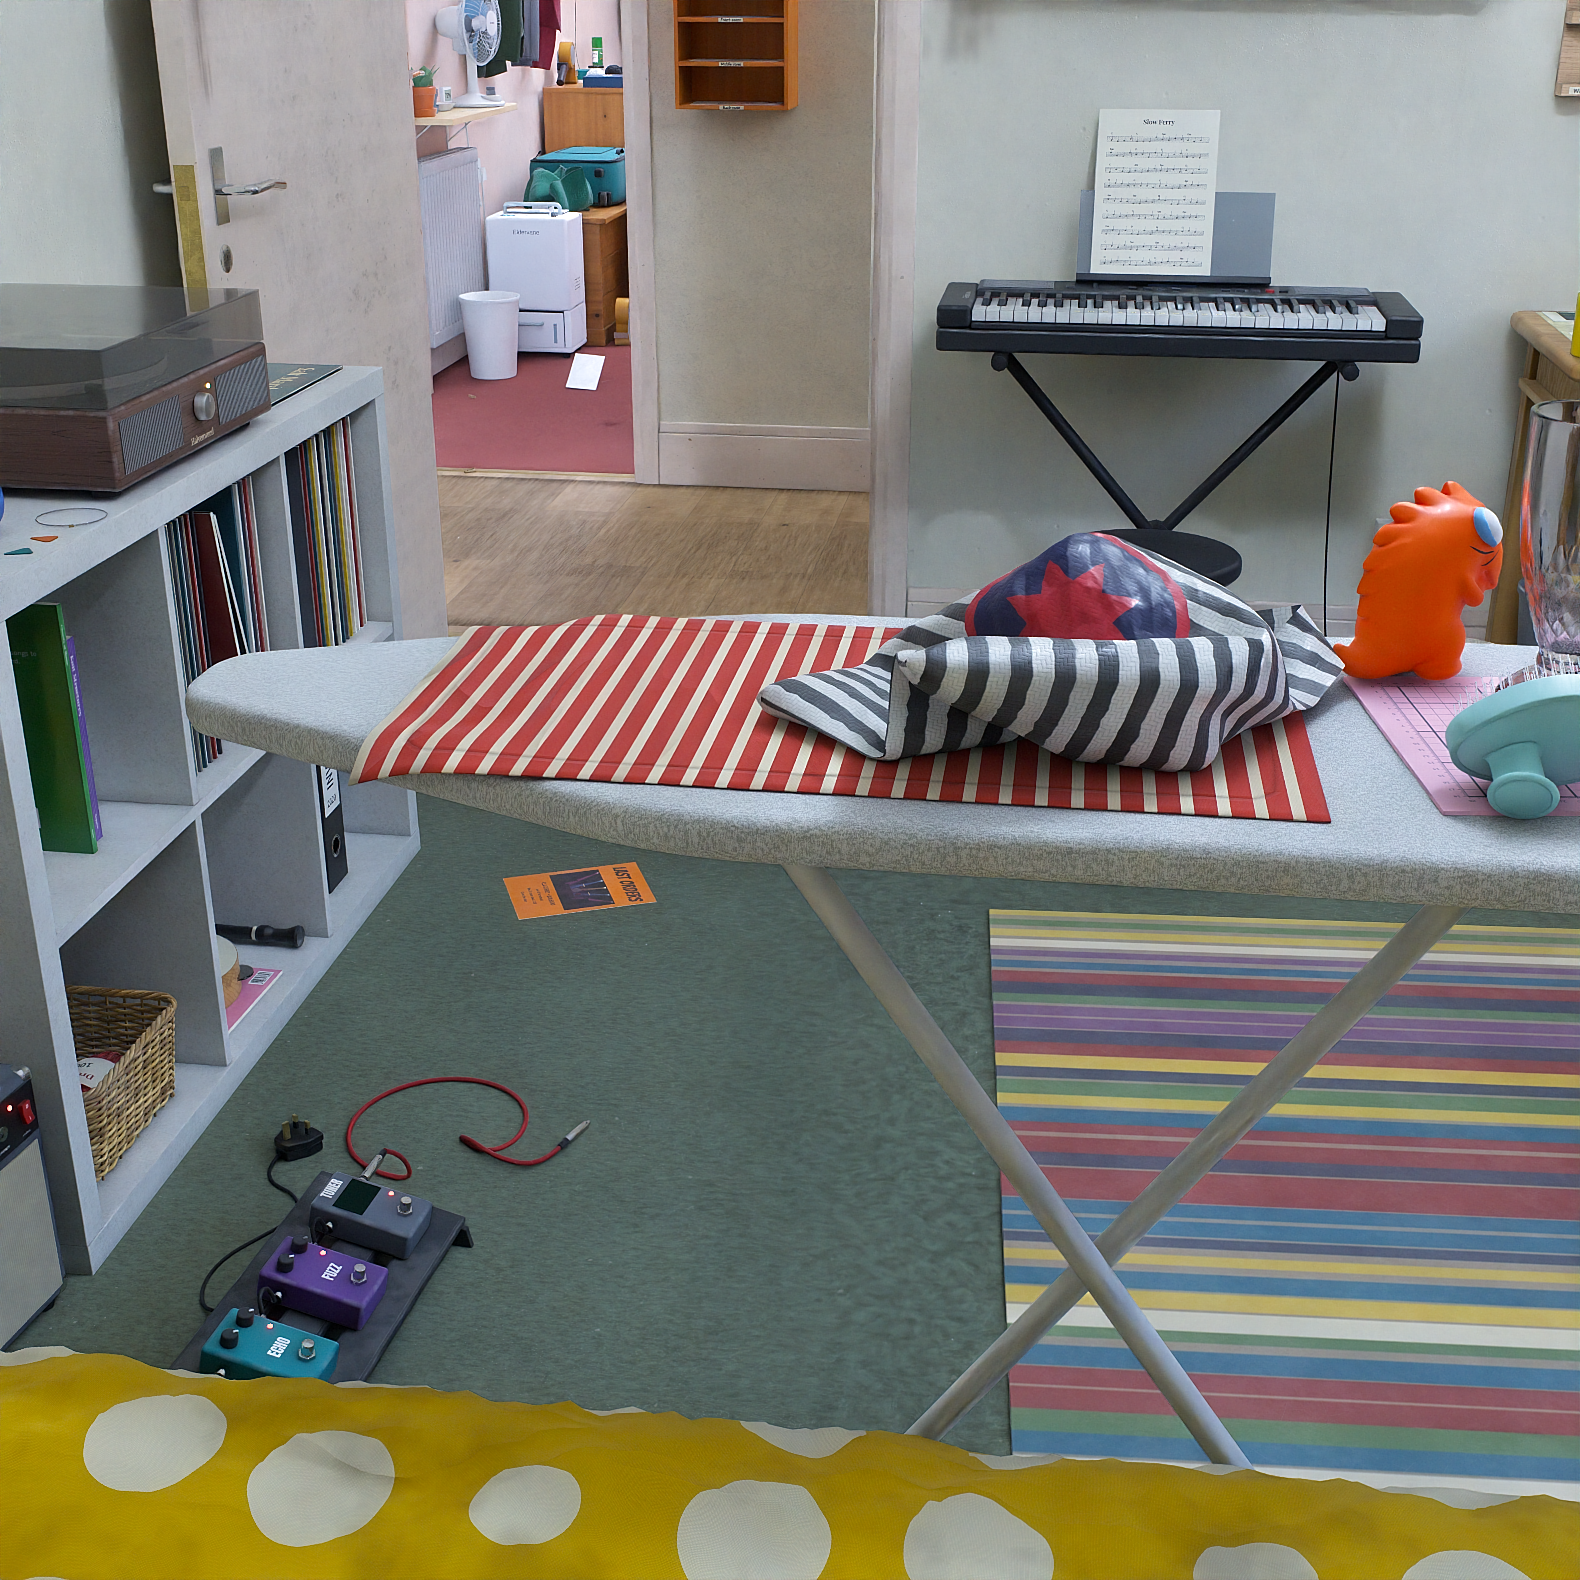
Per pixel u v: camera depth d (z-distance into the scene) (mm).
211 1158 2331
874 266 3715
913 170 3576
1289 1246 2164
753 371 5210
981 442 3767
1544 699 1052
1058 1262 2137
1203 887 1048
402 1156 2244
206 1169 2310
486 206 7308
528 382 6648
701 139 4999
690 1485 1051
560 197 7033
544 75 7982
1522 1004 2668
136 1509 1047
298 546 2708
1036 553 3836
